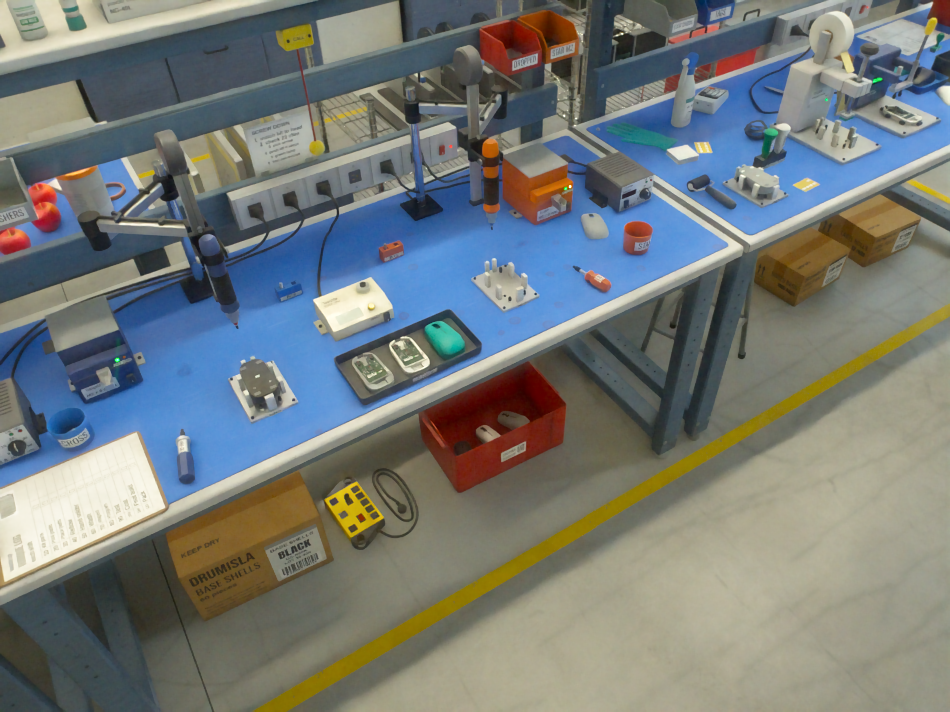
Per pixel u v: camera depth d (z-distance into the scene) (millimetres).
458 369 1635
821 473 2474
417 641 2107
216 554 2038
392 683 2025
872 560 2245
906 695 1967
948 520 2335
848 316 3013
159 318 1783
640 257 1900
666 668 2034
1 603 1299
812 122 2312
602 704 1972
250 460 1473
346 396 1588
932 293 3098
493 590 2210
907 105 2404
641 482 2469
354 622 2152
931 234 3385
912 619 2112
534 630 2120
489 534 2345
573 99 2863
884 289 3124
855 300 3080
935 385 2736
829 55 2180
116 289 1851
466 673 2039
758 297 3110
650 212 2040
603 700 1979
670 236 1959
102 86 3880
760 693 1980
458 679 2028
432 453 2554
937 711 1936
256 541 2063
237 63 4162
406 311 1777
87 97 3967
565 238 1966
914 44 2756
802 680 2001
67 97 3914
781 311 3045
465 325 1699
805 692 1979
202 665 2075
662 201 2076
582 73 2945
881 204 3285
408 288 1837
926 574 2208
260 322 1763
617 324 3017
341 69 1813
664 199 2086
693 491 2438
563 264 1888
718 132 2339
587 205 2072
